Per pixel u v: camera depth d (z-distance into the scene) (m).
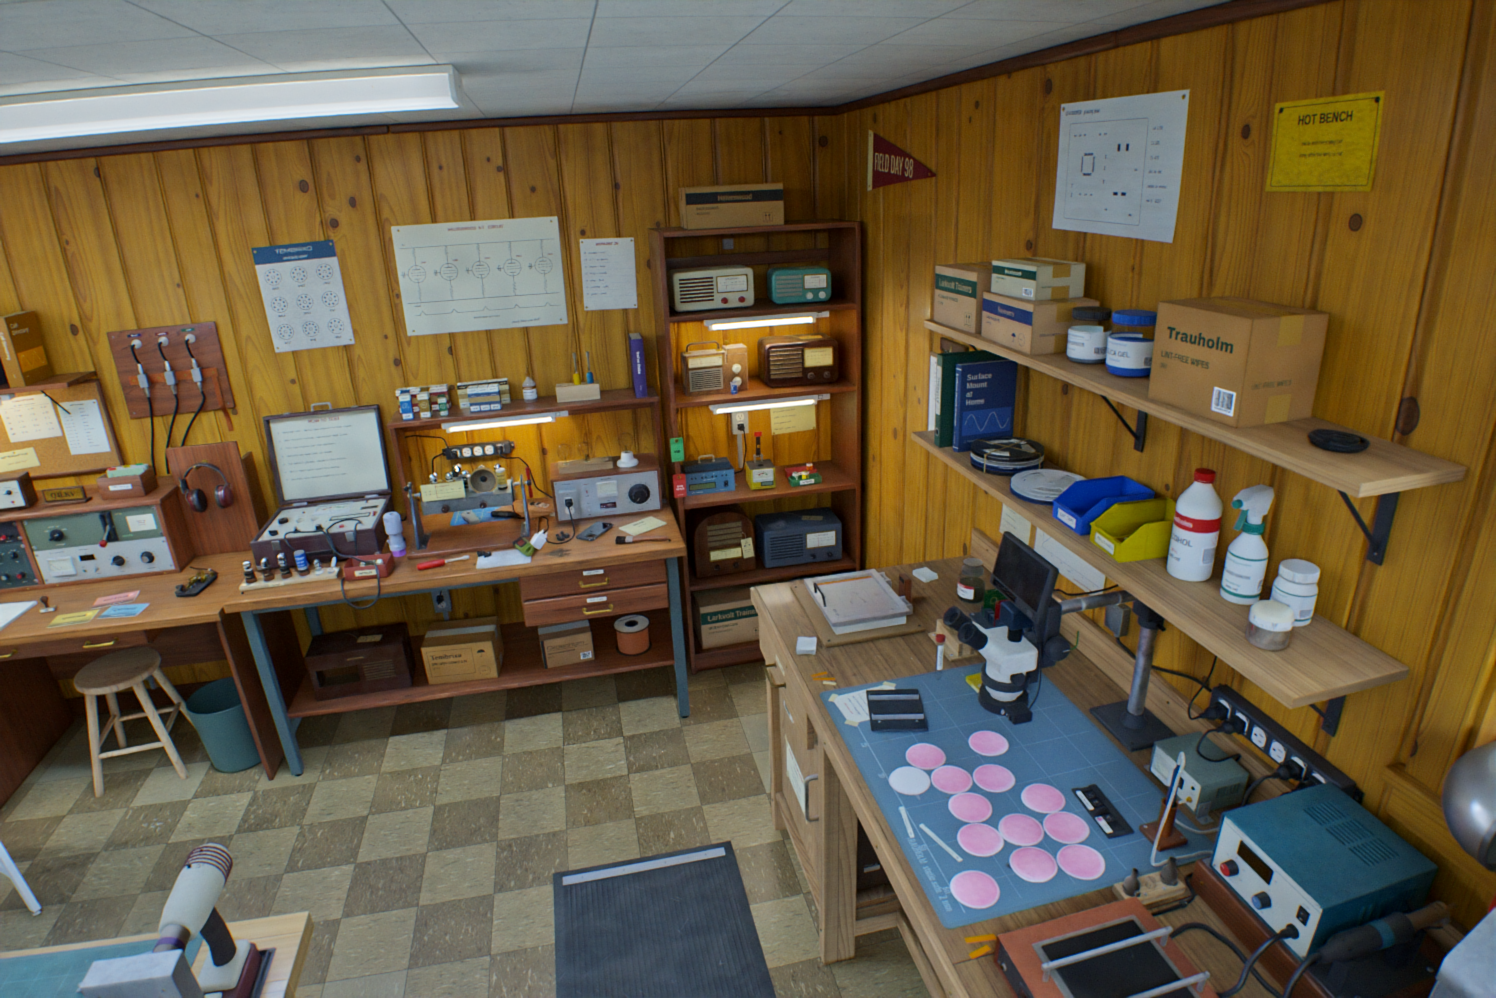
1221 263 1.418
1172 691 1.653
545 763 3.016
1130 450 1.738
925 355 2.718
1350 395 1.193
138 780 2.942
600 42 1.554
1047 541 2.109
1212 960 1.156
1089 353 1.635
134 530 2.868
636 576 2.977
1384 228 1.100
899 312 2.886
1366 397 1.166
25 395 2.892
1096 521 1.588
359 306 3.082
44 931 2.273
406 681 3.128
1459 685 1.046
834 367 3.282
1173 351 1.319
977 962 1.188
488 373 3.277
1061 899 1.286
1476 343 0.994
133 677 2.820
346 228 2.981
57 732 3.177
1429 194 1.028
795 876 2.467
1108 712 1.724
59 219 2.746
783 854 2.555
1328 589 1.271
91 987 0.909
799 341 3.230
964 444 2.138
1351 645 1.199
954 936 1.235
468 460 3.375
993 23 1.497
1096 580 1.912
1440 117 0.996
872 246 3.057
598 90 2.328
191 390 3.025
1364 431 1.176
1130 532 1.610
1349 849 1.112
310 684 3.169
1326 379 1.232
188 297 2.931
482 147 2.995
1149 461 1.680
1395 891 1.056
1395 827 1.176
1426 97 1.009
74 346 2.890
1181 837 1.371
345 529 2.944
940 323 2.160
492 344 3.247
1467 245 0.988
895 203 2.798
